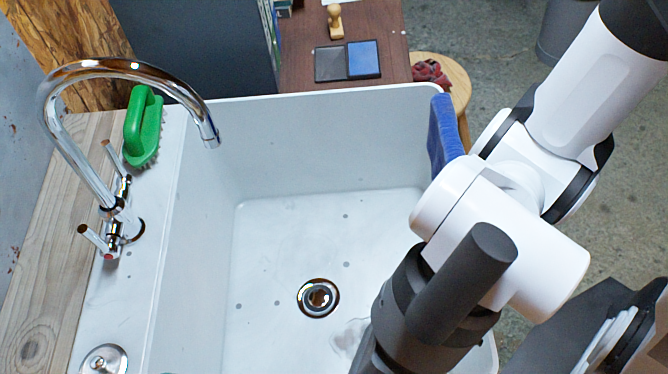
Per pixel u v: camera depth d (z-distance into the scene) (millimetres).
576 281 380
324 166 1235
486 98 2187
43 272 893
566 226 1840
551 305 383
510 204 404
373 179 1277
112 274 877
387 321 454
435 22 2465
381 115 1122
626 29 497
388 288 462
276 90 1204
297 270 1203
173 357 877
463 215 396
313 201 1303
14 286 882
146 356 797
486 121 2121
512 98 2178
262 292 1180
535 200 488
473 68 2286
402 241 1226
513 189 489
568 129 585
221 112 1098
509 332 1651
